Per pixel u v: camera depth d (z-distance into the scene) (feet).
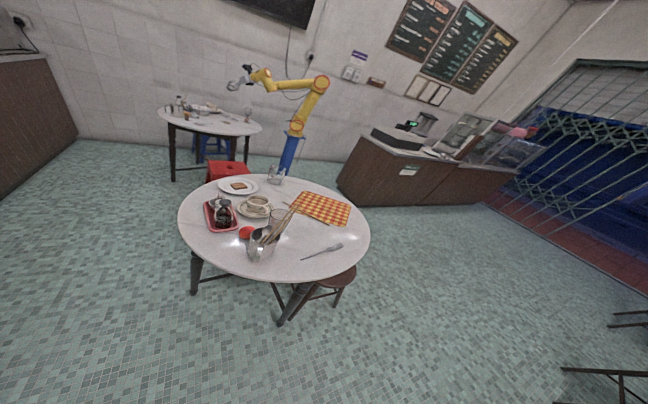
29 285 3.203
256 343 3.321
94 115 6.756
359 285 4.832
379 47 7.937
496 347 4.372
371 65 8.358
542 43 9.882
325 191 3.755
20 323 2.815
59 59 5.600
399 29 7.660
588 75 9.185
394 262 5.831
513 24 8.937
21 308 2.949
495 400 3.508
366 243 2.775
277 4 5.922
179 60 6.388
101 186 5.414
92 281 3.473
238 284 4.090
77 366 2.615
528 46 10.030
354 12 6.868
